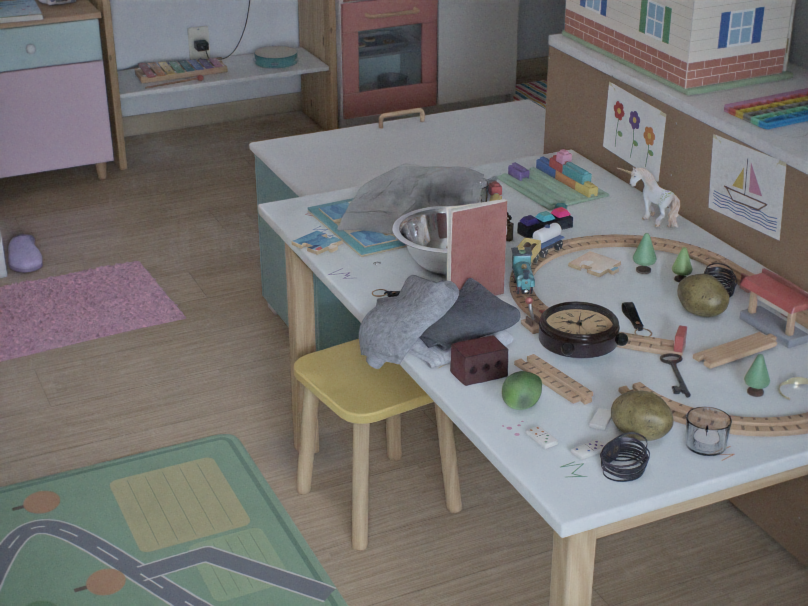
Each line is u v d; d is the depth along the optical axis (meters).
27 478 2.869
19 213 4.141
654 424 1.895
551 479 1.854
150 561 2.610
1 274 3.733
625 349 2.184
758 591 2.537
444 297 2.164
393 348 2.162
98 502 2.783
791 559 2.624
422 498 2.802
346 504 2.783
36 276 3.746
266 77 4.567
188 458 2.928
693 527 2.714
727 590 2.540
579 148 3.009
